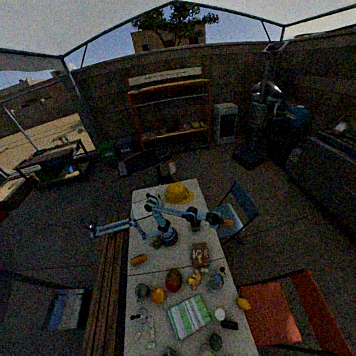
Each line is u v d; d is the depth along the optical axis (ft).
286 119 7.214
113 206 7.863
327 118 6.103
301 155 6.099
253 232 5.615
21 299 4.406
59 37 4.505
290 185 7.137
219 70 8.387
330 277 3.775
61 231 6.875
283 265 4.415
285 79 7.407
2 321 3.841
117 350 3.287
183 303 2.409
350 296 3.277
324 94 5.921
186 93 9.232
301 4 4.362
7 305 4.240
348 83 4.801
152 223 4.011
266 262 4.626
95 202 8.283
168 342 2.000
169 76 8.112
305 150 5.813
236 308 2.244
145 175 9.588
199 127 9.839
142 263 3.166
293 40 6.541
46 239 6.554
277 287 2.952
